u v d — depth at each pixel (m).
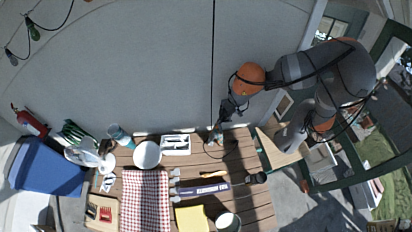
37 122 0.358
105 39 0.274
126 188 0.548
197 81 0.541
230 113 0.541
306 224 0.795
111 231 0.341
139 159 0.675
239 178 0.654
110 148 0.731
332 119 0.365
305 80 0.261
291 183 1.203
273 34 0.363
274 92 0.659
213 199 0.571
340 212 0.738
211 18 0.311
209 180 0.647
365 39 0.299
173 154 0.721
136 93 0.528
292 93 1.448
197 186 0.620
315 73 0.218
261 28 0.345
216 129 0.638
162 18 0.284
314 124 0.461
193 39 0.374
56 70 0.250
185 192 0.548
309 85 0.269
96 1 0.150
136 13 0.245
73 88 0.372
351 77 0.147
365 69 0.108
